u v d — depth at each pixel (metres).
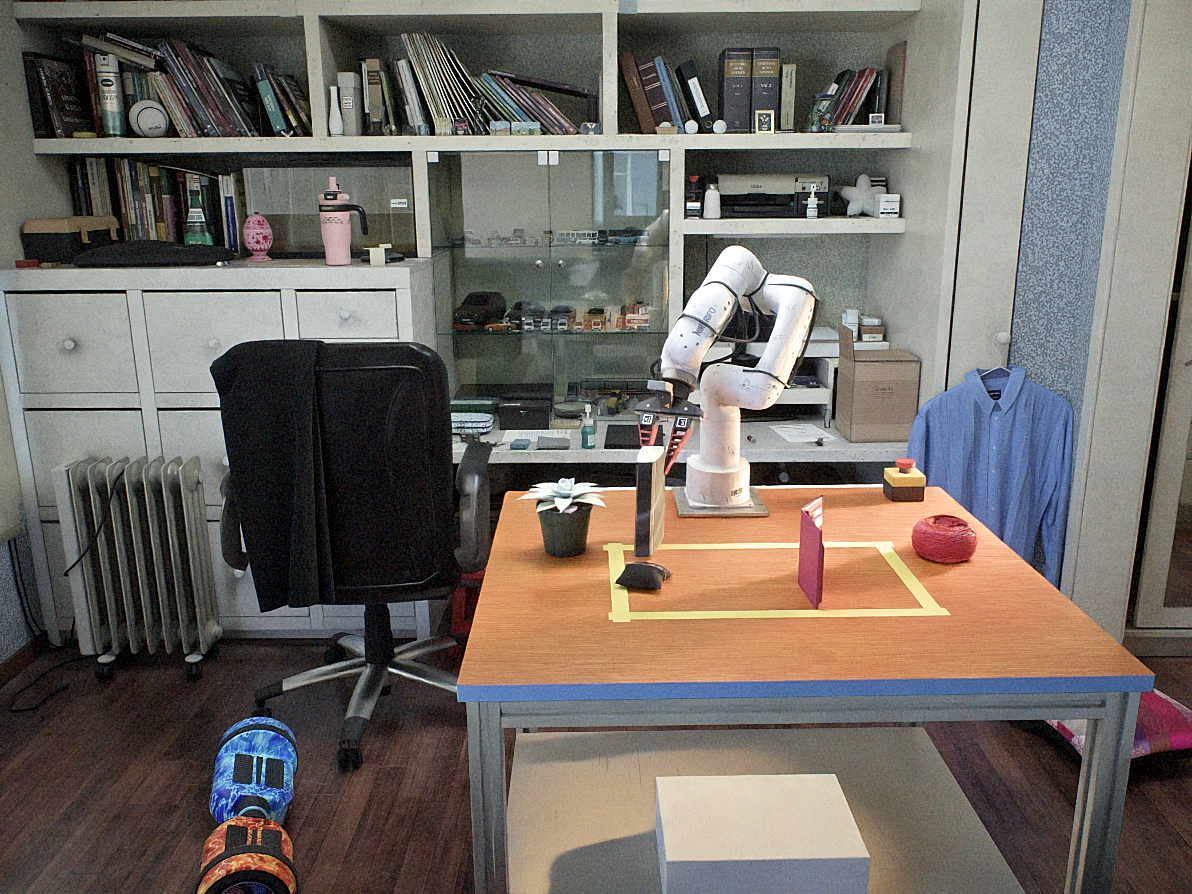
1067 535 2.945
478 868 1.441
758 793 1.861
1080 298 2.880
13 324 2.974
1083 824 1.473
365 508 2.413
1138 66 2.561
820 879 1.693
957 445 2.959
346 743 2.524
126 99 3.269
